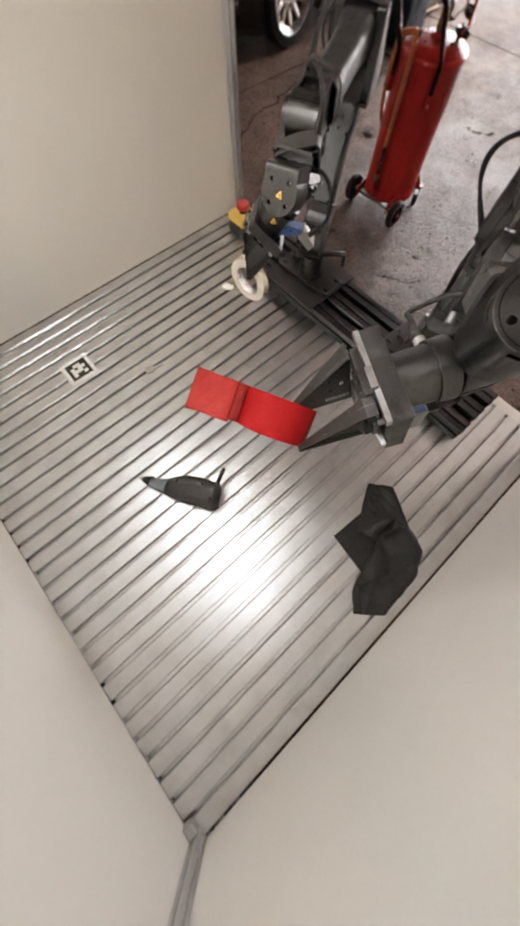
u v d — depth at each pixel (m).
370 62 0.539
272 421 0.323
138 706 0.589
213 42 0.704
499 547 0.551
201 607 0.636
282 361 0.840
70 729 0.469
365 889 0.268
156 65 0.668
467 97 2.876
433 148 2.609
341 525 0.694
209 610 0.645
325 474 0.734
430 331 0.646
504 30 3.322
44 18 0.533
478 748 0.292
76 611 0.632
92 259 0.858
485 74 3.015
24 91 0.574
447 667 0.409
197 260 0.965
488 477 0.734
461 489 0.734
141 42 0.629
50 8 0.530
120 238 0.868
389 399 0.261
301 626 0.626
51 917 0.305
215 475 0.731
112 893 0.363
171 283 0.932
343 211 2.337
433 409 0.348
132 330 0.872
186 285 0.930
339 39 0.479
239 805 0.521
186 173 0.864
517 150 2.606
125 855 0.406
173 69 0.691
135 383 0.814
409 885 0.246
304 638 0.619
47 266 0.797
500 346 0.198
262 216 0.571
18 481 0.723
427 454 0.752
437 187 2.438
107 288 0.924
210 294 0.919
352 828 0.325
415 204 2.368
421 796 0.296
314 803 0.395
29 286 0.802
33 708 0.443
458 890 0.221
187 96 0.742
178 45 0.669
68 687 0.522
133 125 0.713
